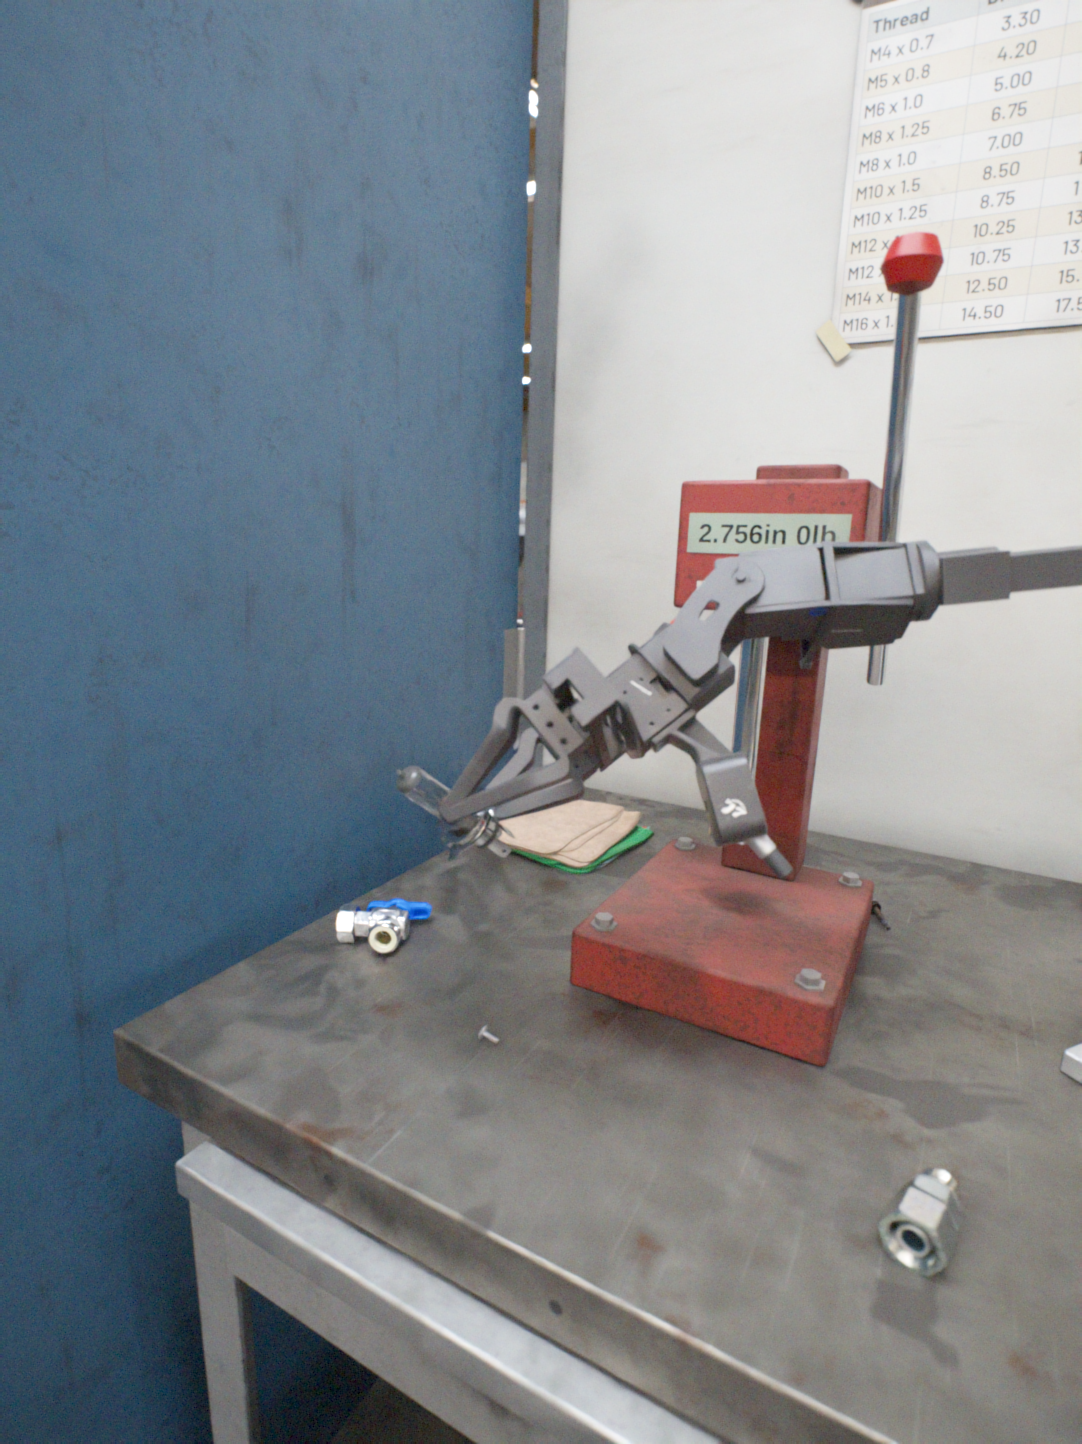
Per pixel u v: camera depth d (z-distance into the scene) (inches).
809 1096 19.77
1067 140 29.37
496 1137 18.10
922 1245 15.01
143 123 22.49
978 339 32.14
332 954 25.92
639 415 39.91
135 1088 21.47
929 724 35.78
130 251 22.73
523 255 40.66
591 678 15.23
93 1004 25.07
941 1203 15.09
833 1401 12.54
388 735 36.43
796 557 17.24
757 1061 21.09
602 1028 22.37
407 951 26.27
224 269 25.53
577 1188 16.71
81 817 23.87
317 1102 19.04
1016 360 31.62
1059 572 16.04
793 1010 20.93
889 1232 15.22
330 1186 17.82
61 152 20.70
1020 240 30.68
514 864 33.74
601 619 43.08
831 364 35.06
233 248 25.70
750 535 23.00
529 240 380.26
